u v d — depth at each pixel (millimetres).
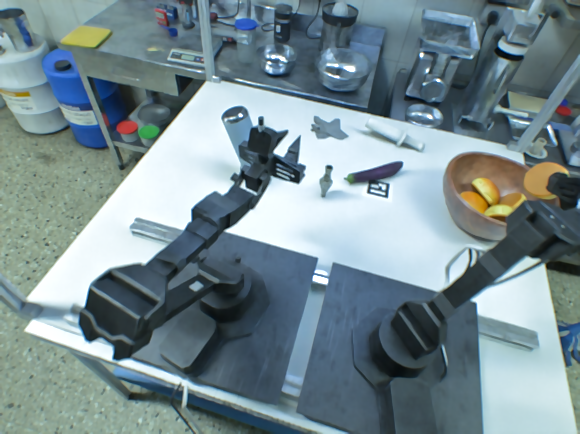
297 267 959
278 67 1593
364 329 854
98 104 2029
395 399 720
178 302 626
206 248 612
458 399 779
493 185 1106
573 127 1767
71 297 912
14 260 1946
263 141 668
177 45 1699
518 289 1018
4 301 827
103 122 2115
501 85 1498
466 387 796
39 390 1563
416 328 725
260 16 1965
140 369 819
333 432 767
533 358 895
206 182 1193
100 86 2237
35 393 1555
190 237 599
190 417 808
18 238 2034
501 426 794
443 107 1805
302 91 1599
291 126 1412
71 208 2192
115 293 494
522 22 1363
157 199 1133
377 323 866
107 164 2447
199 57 1671
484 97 1594
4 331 1709
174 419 1530
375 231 1113
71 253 991
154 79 1775
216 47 1733
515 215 593
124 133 2165
